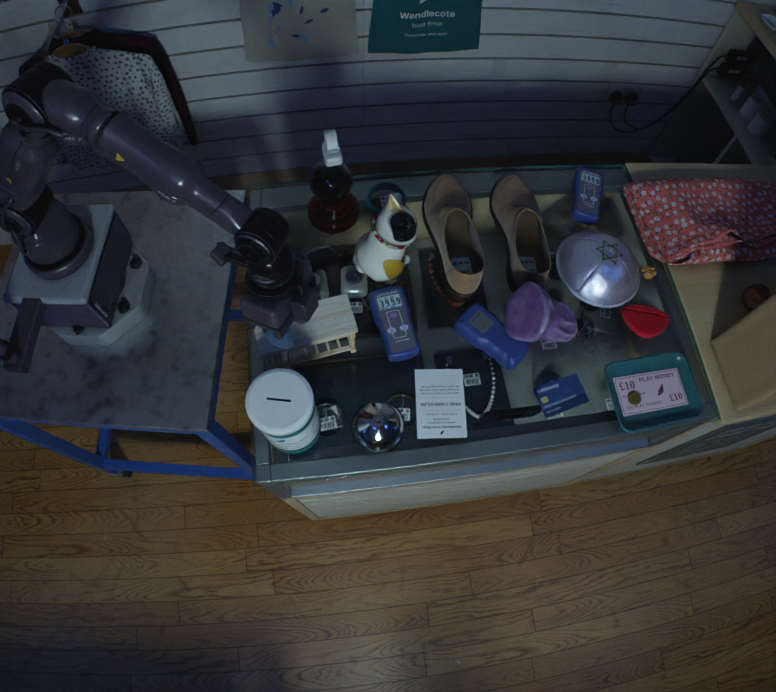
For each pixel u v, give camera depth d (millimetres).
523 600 1545
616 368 873
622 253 917
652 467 1620
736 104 1694
